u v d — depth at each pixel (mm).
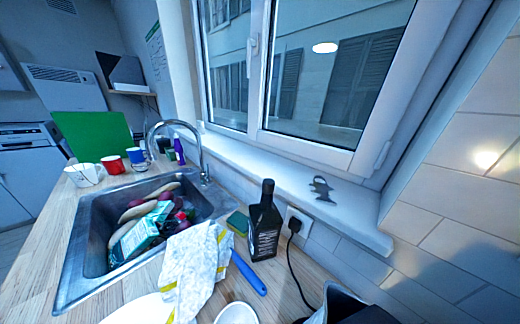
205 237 325
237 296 323
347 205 333
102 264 434
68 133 745
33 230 435
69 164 830
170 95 953
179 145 866
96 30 1491
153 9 756
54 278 329
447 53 260
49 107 1403
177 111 942
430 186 205
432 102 288
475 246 190
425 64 269
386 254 243
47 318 272
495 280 186
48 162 1313
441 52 265
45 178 1332
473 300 206
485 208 176
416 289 252
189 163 962
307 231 387
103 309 288
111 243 512
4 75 1165
